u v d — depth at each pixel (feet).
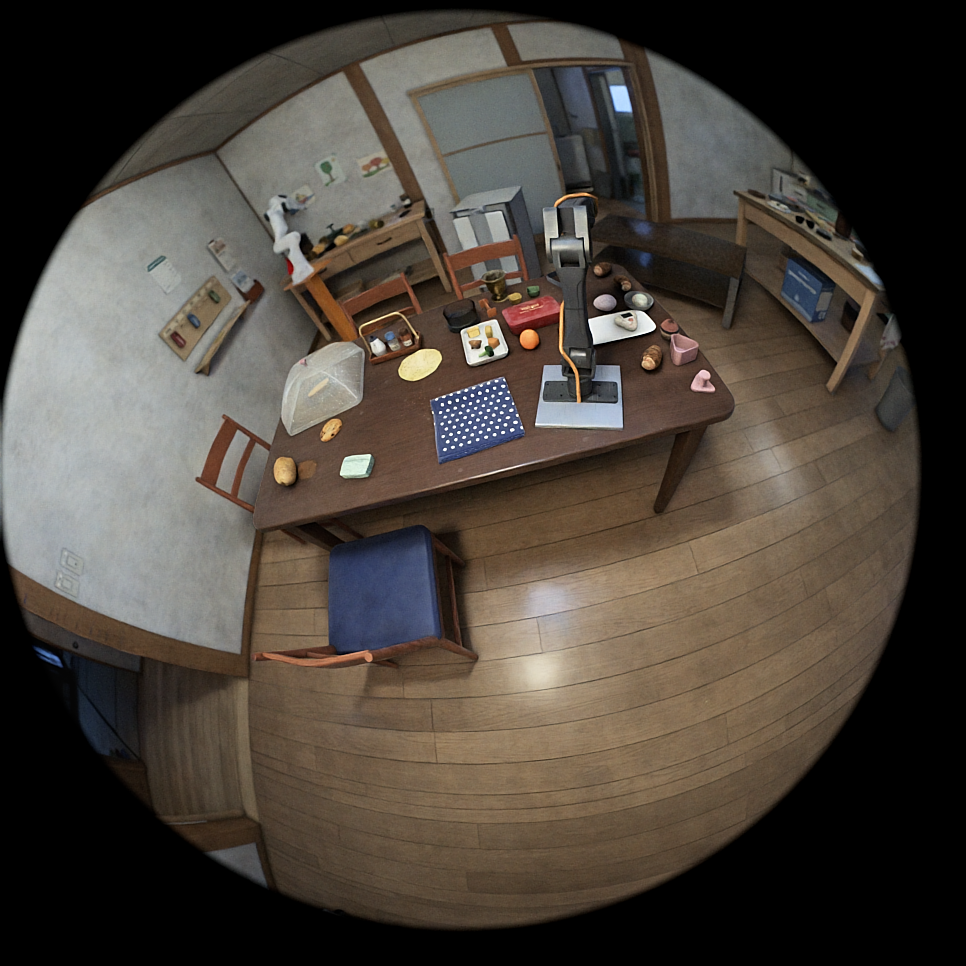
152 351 4.359
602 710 3.251
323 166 6.763
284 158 6.175
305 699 4.438
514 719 3.541
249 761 3.900
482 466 2.746
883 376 3.138
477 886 2.035
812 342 4.459
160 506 4.280
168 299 4.669
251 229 7.377
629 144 10.484
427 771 3.392
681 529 4.081
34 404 1.876
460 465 2.822
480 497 5.455
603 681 3.455
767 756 1.856
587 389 2.592
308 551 6.028
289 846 2.722
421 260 10.173
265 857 2.462
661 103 4.555
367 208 8.301
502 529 5.044
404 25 2.415
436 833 2.761
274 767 3.781
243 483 6.483
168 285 4.616
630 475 4.775
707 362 2.515
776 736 1.962
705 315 5.875
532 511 5.034
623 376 2.749
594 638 3.796
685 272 6.078
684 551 3.916
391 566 3.545
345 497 3.062
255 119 4.628
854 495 2.888
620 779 2.622
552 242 1.827
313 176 6.978
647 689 3.187
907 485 2.142
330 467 3.346
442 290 9.637
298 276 7.048
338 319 8.595
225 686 4.931
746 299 5.719
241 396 6.854
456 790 3.138
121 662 5.184
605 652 3.648
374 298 5.384
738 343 5.212
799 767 1.413
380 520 5.856
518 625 4.223
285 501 3.330
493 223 5.691
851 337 2.737
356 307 5.432
